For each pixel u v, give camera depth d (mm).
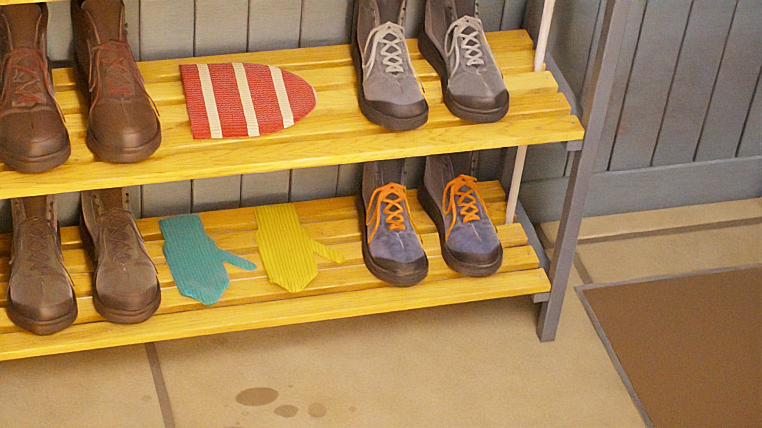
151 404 3098
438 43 3014
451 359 3248
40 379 3122
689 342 3327
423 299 3135
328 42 3112
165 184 3243
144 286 3010
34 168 2711
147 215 3284
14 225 3048
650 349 3303
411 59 3086
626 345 3306
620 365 3264
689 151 3555
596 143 2967
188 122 2878
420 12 3120
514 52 3107
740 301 3431
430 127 2937
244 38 3056
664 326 3356
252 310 3076
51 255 3016
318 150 2842
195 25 3011
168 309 3073
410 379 3199
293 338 3256
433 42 3033
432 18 3005
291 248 3199
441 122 2936
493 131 2921
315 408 3122
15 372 3130
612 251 3527
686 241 3571
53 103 2768
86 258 3144
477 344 3285
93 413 3070
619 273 3476
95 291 3039
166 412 3087
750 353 3318
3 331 3004
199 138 2833
